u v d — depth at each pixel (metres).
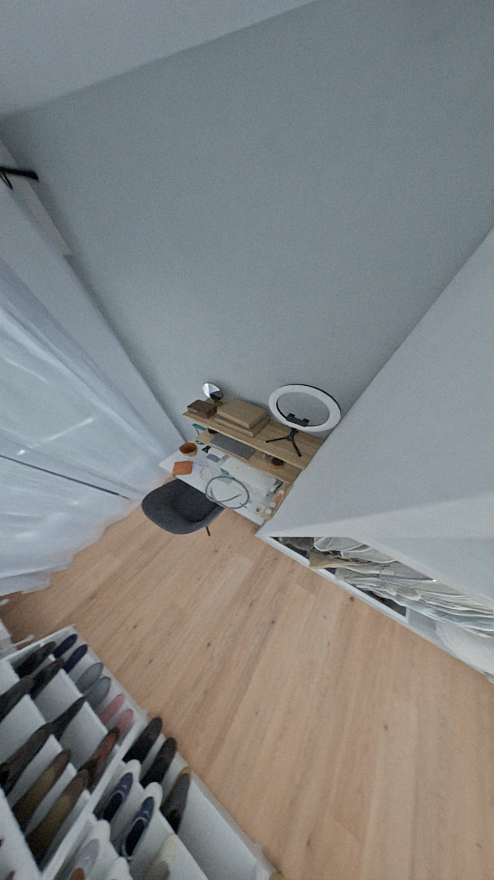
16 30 0.285
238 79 0.299
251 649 1.284
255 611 1.417
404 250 0.353
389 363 0.427
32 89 0.401
